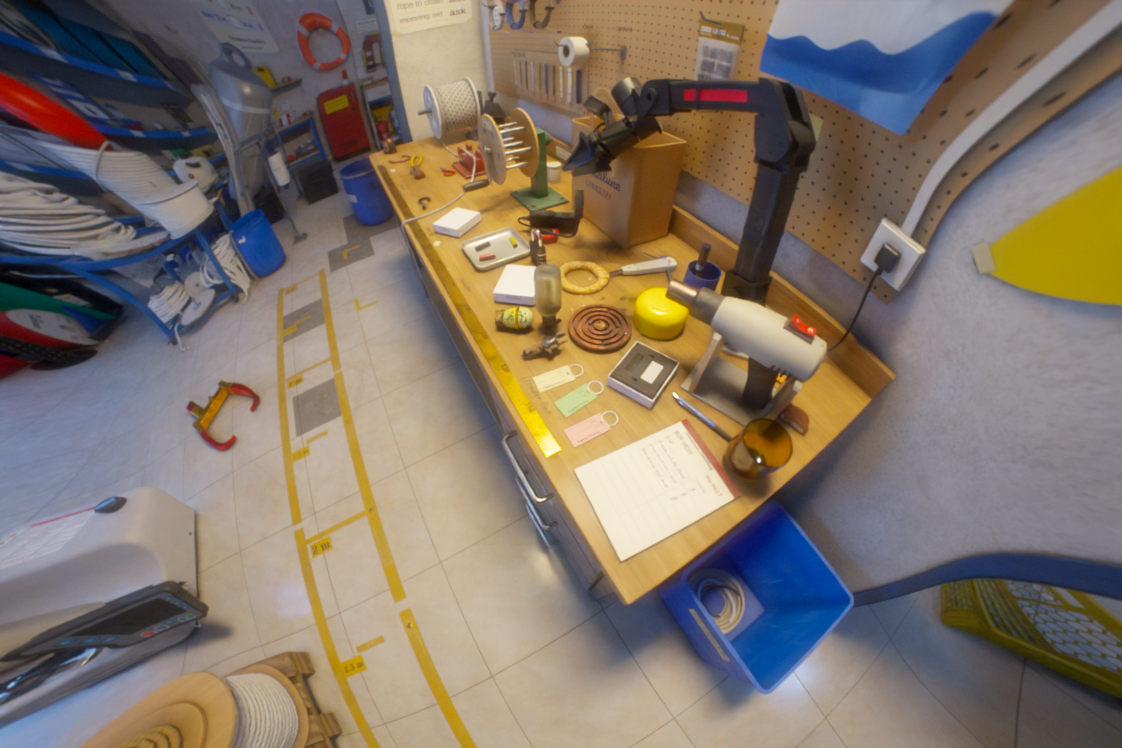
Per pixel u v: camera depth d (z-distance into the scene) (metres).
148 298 2.444
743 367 0.640
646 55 0.654
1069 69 0.247
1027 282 0.295
